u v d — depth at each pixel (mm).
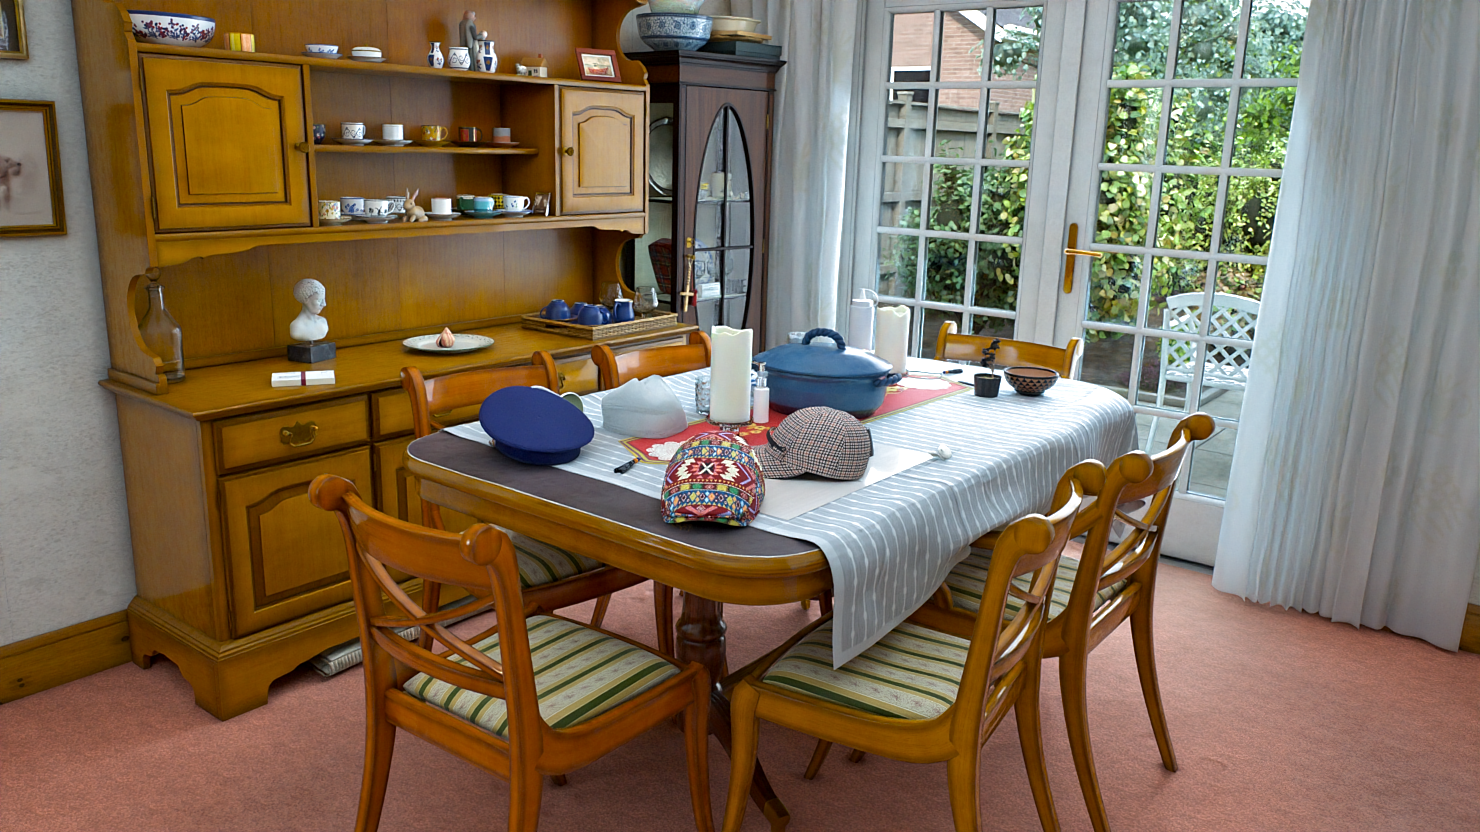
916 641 2155
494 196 3559
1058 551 1858
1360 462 3271
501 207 3576
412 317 3493
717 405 2368
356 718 2713
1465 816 2442
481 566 1643
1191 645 3254
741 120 4061
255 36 2945
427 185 3454
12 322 2621
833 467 2141
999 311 4188
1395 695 2986
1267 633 3351
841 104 4132
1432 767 2636
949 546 2095
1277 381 3367
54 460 2747
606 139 3673
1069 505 1868
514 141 3612
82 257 2719
